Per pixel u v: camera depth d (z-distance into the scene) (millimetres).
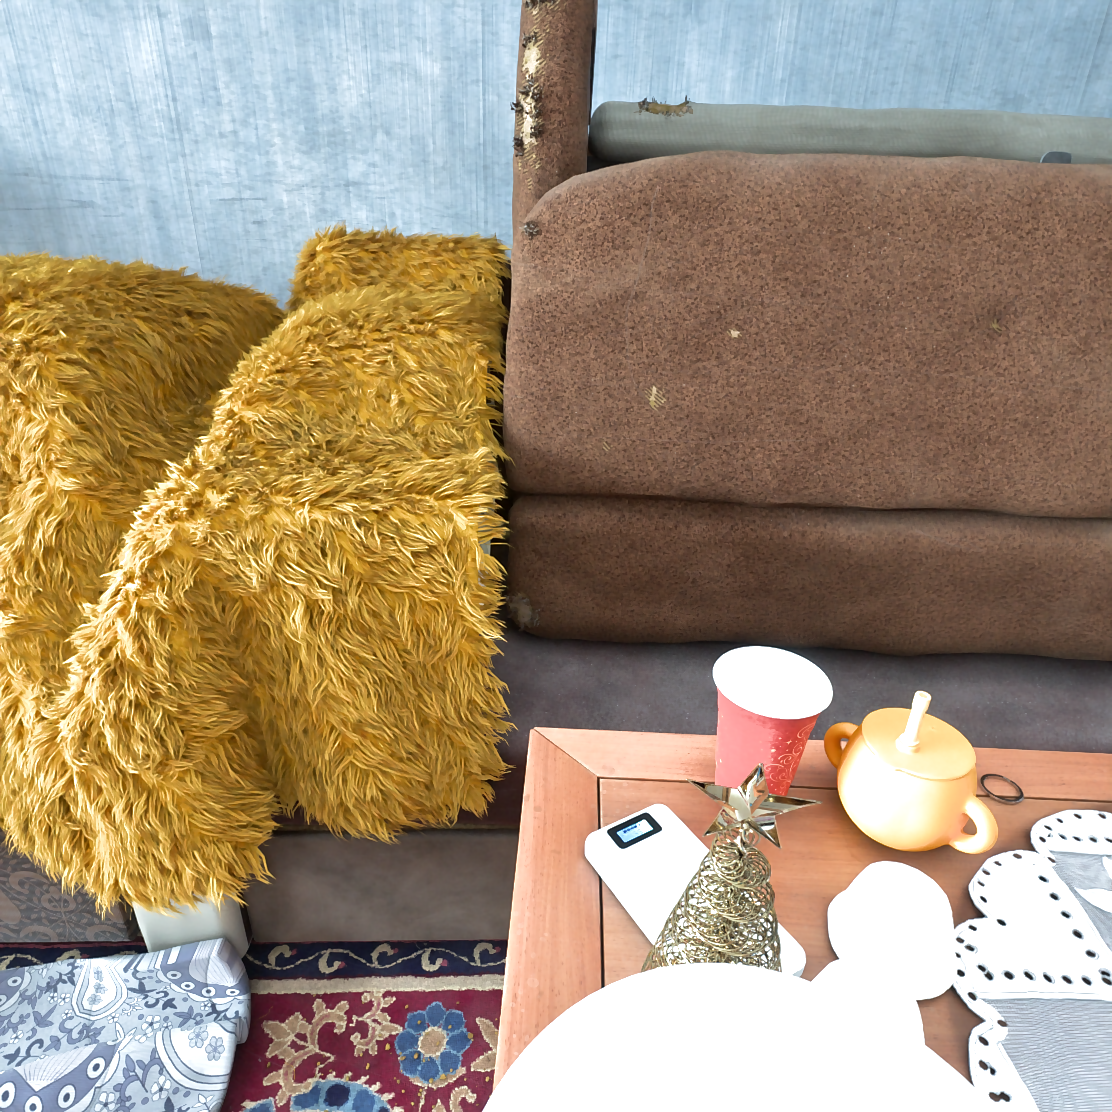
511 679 896
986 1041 394
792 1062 162
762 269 747
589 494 854
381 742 722
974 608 879
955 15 1232
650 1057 162
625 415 802
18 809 760
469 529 670
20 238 1332
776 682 539
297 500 666
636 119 1079
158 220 1327
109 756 655
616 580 882
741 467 804
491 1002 910
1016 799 553
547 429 826
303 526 650
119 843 676
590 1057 162
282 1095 810
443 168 1306
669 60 1246
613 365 787
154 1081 765
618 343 782
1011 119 1078
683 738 608
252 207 1323
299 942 974
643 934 445
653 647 957
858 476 804
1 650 734
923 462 798
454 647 696
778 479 805
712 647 963
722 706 503
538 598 919
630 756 586
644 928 440
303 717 702
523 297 794
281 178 1304
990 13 1232
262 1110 796
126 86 1235
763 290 752
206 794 678
